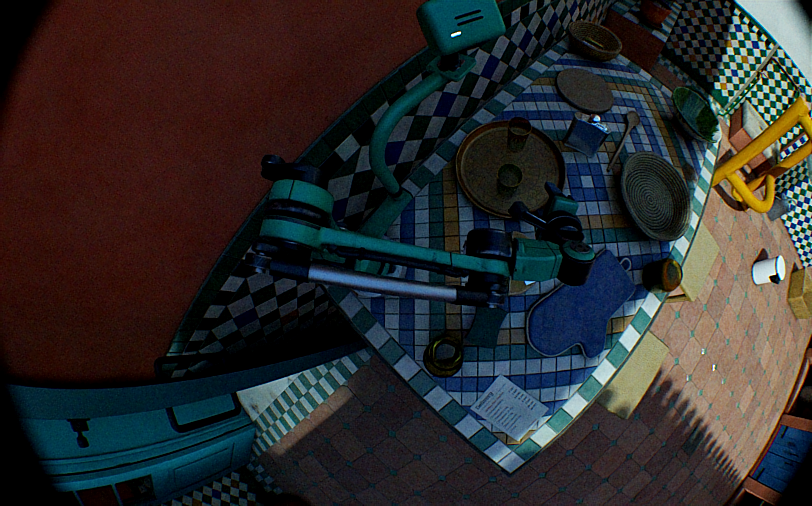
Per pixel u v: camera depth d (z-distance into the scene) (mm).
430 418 1148
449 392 507
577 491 842
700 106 456
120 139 156
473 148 633
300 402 1292
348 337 1337
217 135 277
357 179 590
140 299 289
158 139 205
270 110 319
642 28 795
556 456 951
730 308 853
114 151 155
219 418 313
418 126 614
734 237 937
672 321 980
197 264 377
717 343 835
